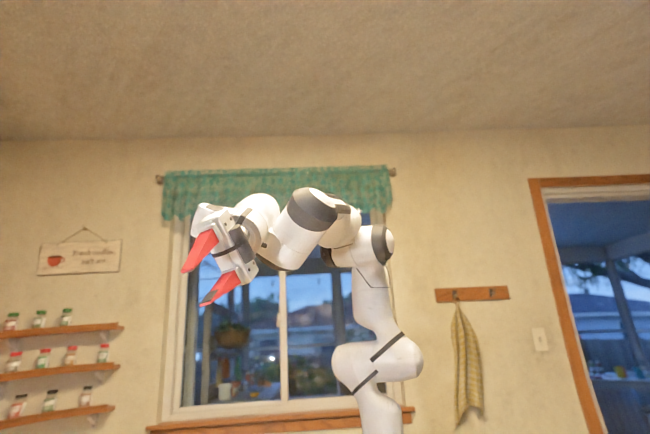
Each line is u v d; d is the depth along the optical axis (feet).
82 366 6.609
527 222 8.008
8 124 7.498
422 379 7.044
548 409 7.002
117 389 6.784
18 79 6.362
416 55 6.252
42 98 6.802
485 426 6.871
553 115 8.194
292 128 8.076
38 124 7.517
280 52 6.021
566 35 6.055
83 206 7.691
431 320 7.350
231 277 2.205
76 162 7.949
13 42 5.679
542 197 8.228
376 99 7.292
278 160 8.164
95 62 6.038
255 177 7.836
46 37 5.579
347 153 8.284
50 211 7.634
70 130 7.748
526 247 7.852
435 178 8.204
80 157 7.984
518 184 8.247
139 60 6.036
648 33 6.222
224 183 7.787
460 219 7.962
